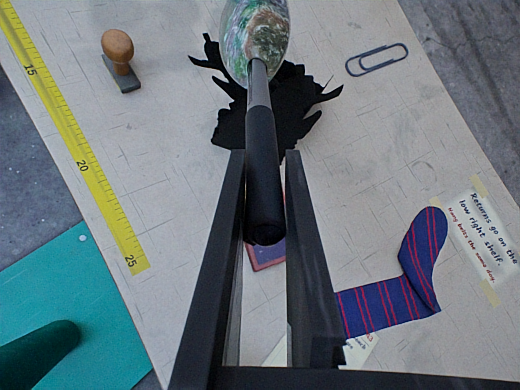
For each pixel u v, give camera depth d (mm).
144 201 430
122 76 446
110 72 444
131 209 424
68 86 436
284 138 430
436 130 605
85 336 1143
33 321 1114
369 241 515
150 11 493
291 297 84
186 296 420
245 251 454
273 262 450
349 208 518
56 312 1136
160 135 456
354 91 572
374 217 528
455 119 624
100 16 470
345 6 607
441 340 512
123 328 1178
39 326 1116
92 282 1182
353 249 504
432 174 580
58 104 427
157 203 434
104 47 393
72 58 446
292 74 509
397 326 496
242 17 182
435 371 497
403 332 497
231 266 70
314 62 561
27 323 1109
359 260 503
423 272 520
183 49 495
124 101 452
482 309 545
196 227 442
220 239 67
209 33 514
